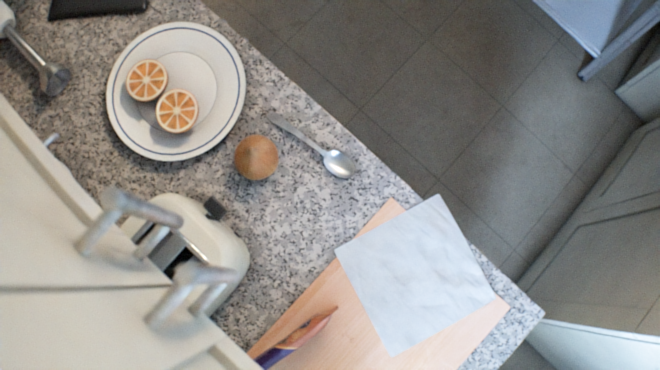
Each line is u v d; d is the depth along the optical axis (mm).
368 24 2027
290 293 1017
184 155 1029
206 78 1062
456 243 1025
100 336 251
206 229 844
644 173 1557
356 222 1033
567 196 1943
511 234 1927
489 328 1004
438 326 1004
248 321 1010
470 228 1930
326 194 1040
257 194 1040
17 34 1047
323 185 1042
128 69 1057
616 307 1087
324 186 1042
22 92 1069
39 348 191
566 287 1470
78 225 377
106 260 365
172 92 1021
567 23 1796
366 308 1009
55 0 1084
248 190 1041
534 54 2012
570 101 1988
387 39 2019
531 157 1961
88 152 1052
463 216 1936
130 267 402
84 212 426
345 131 1055
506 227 1930
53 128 1059
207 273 338
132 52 1058
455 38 2019
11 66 1077
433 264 1019
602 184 1856
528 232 1927
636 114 1982
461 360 997
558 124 1977
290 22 2029
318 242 1029
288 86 1066
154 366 276
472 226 1931
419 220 1029
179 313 406
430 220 1030
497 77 2000
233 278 433
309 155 1049
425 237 1025
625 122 1978
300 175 1044
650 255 1135
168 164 1048
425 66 2005
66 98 1067
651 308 947
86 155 1051
